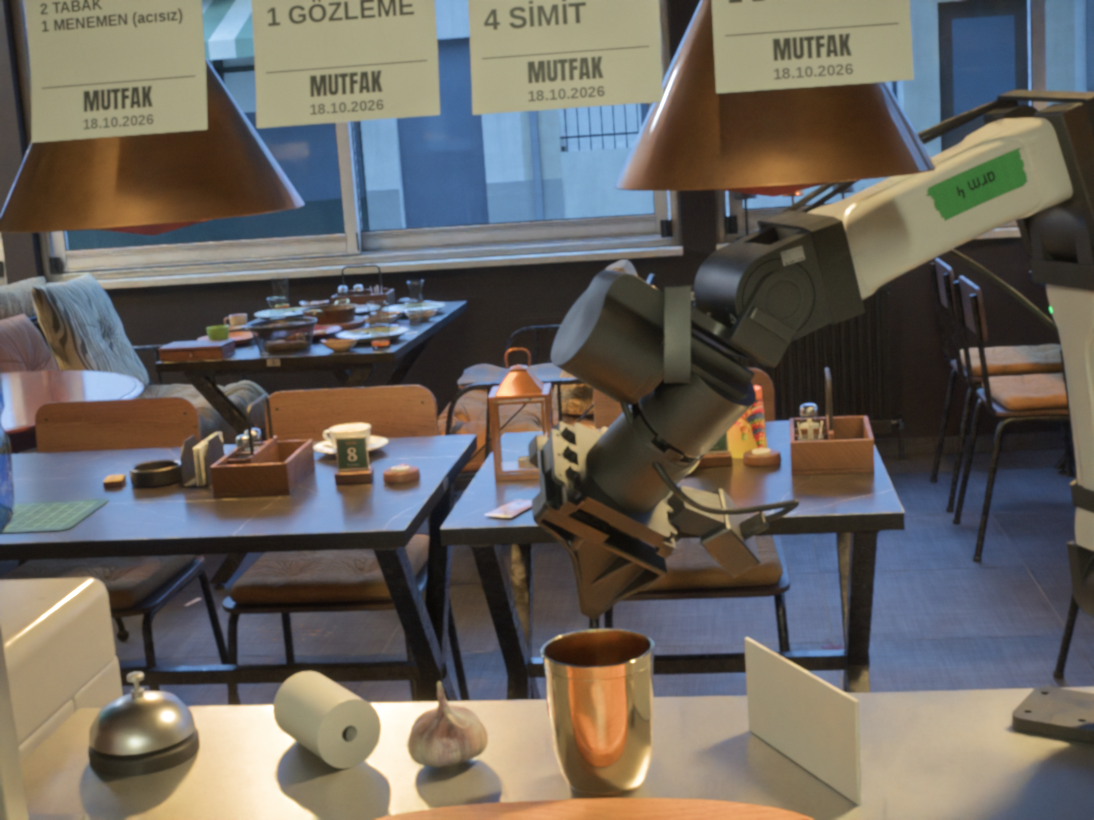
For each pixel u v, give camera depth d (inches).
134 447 138.85
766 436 119.11
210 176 30.91
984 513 178.36
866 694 47.85
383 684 152.96
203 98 25.75
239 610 122.40
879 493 99.64
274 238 242.26
